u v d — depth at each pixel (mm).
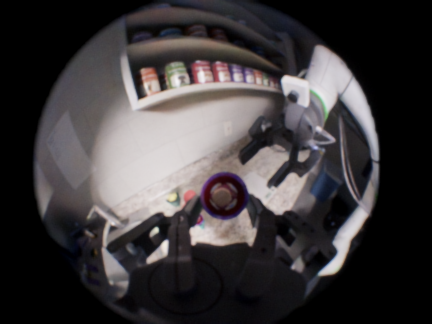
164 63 269
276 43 234
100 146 307
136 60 147
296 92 66
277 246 700
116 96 253
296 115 92
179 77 236
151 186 577
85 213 315
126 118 339
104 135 302
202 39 140
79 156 228
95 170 325
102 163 345
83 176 274
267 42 195
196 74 271
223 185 84
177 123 502
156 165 553
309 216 854
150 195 600
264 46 259
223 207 78
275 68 367
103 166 355
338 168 633
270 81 457
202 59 323
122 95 269
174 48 164
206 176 704
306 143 94
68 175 183
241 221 425
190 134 579
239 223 420
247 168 689
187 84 265
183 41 132
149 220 64
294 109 91
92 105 188
